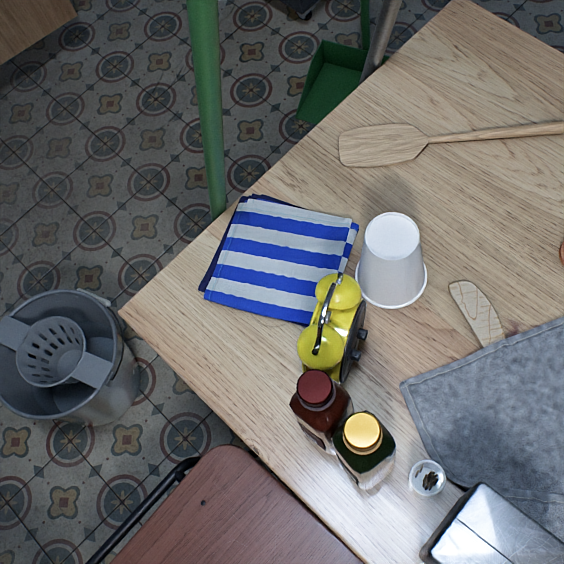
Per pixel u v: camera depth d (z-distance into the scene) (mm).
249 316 861
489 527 589
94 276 1766
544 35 1869
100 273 1767
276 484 1049
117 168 1891
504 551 580
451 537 591
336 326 720
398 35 1938
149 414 1598
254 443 797
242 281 871
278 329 849
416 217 883
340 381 747
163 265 1750
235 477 1061
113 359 1384
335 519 751
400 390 797
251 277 872
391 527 740
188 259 905
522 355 785
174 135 1908
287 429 798
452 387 786
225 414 816
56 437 1608
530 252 842
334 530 748
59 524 1526
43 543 1514
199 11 470
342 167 928
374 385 804
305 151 947
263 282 866
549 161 888
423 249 864
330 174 926
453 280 842
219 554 1019
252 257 884
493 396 768
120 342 1461
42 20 1875
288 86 1920
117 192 1859
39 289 1774
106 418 1547
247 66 1970
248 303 856
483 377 780
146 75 2011
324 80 1907
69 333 1475
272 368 830
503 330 809
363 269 804
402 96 961
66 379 1375
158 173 1865
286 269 869
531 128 895
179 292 888
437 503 743
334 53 1879
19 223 1865
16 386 1483
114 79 2022
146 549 1037
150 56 2038
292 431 796
